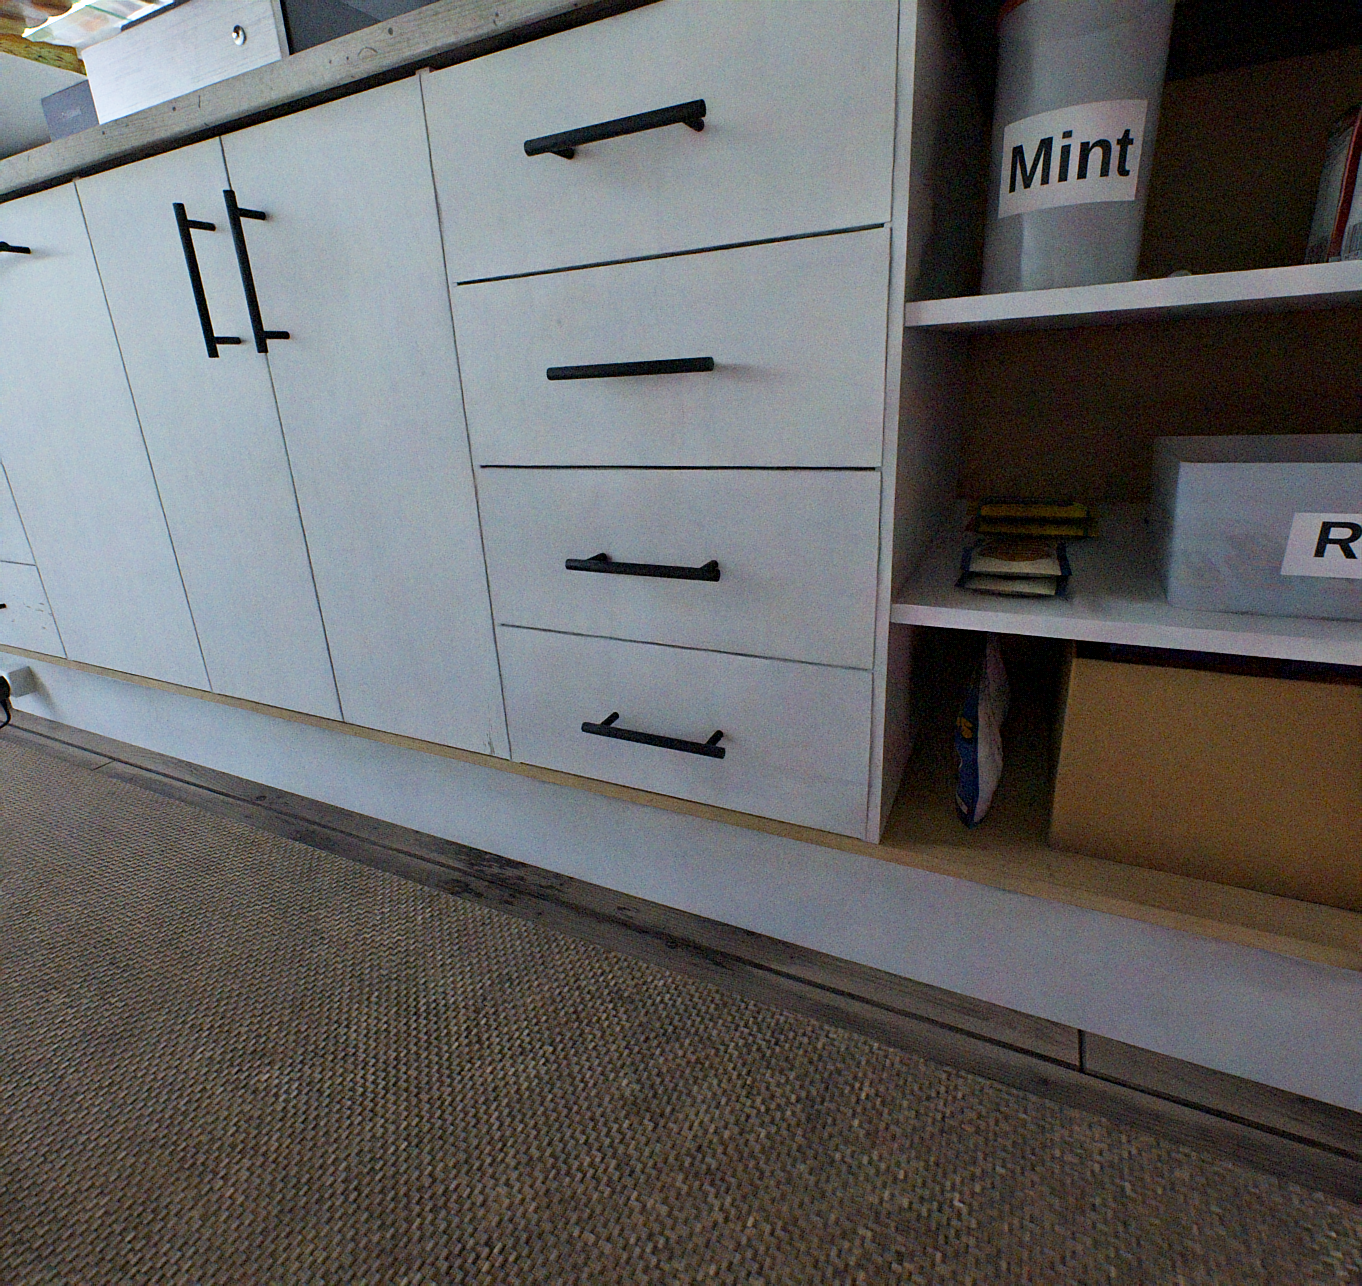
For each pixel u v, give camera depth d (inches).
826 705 28.37
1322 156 32.97
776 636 28.45
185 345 39.00
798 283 24.20
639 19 23.97
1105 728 26.12
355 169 30.75
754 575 28.09
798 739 29.39
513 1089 28.93
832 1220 23.82
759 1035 30.59
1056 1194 24.13
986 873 27.56
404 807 46.38
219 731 53.72
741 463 26.97
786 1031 30.70
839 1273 22.42
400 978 34.73
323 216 32.25
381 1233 24.27
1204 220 35.41
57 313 43.29
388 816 47.45
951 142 28.78
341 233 32.09
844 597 26.73
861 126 22.05
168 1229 24.78
